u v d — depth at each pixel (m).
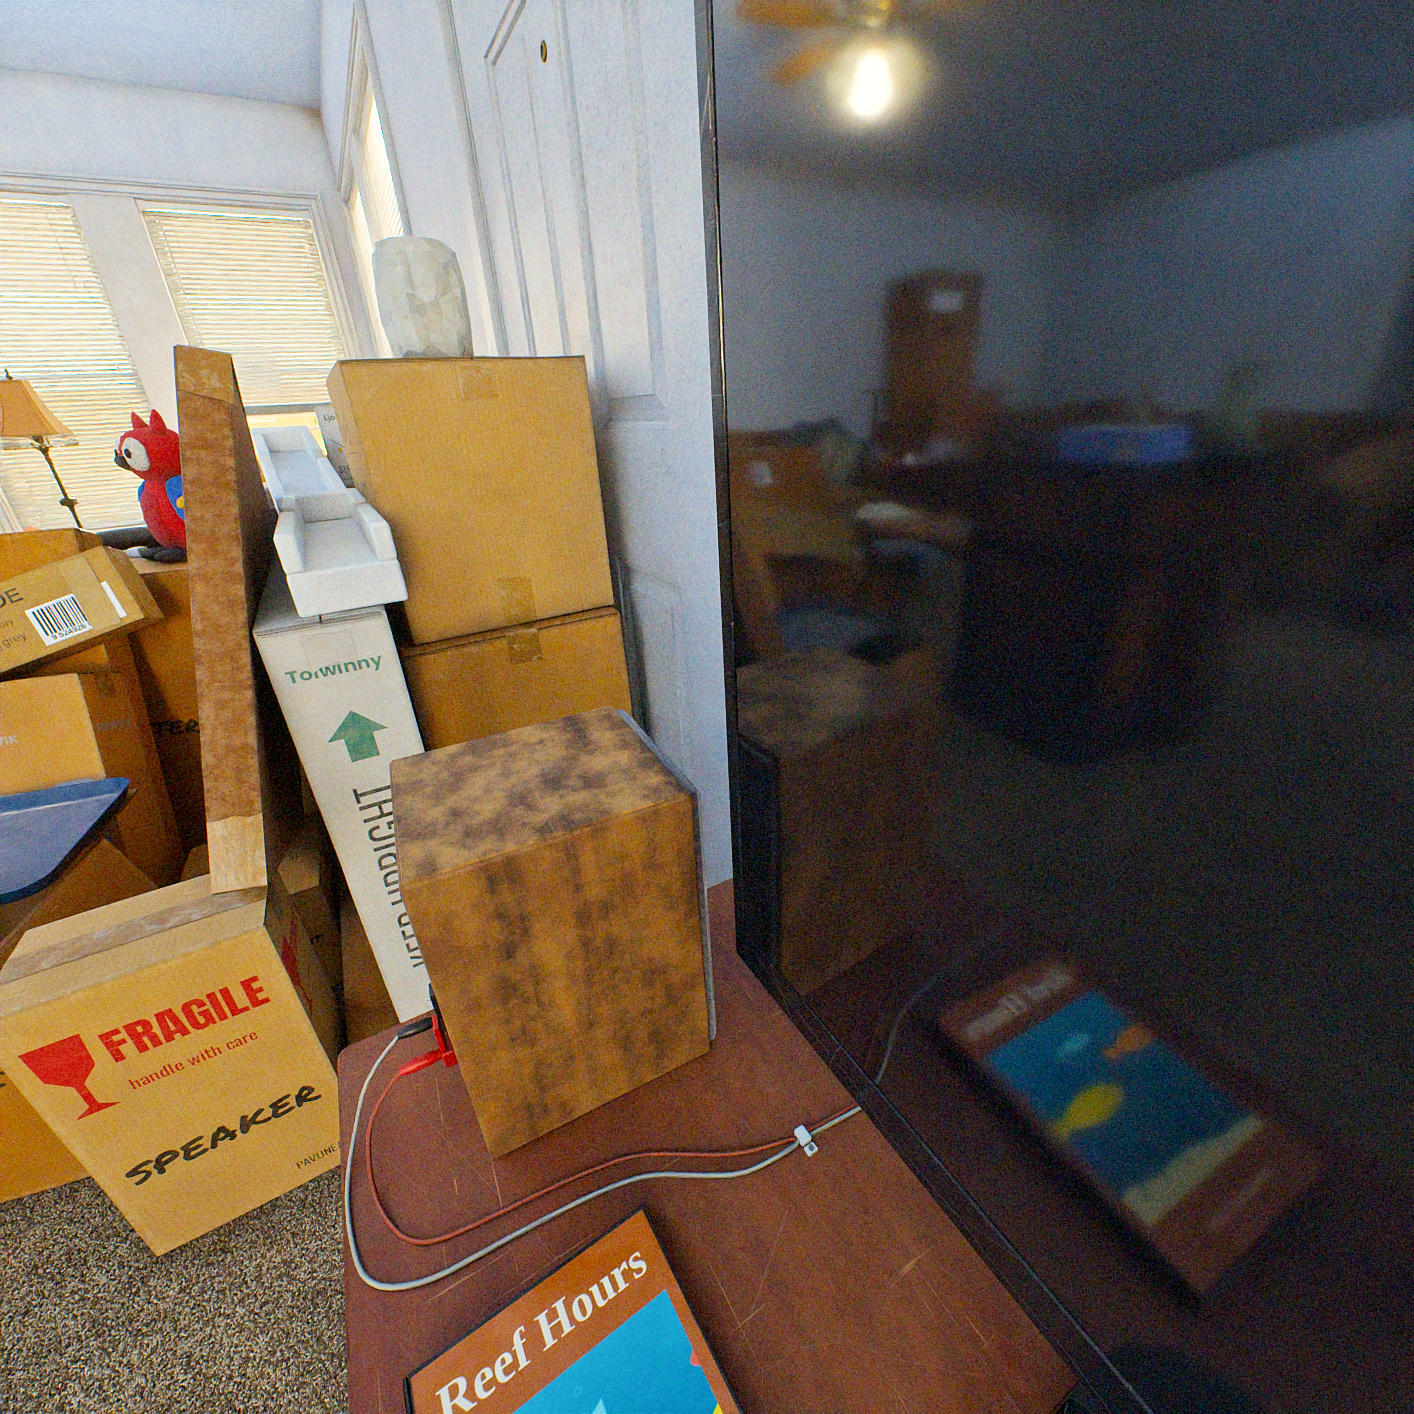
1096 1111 0.212
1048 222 0.155
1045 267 0.158
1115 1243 0.219
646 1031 0.430
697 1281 0.351
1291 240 0.119
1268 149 0.118
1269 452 0.130
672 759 1.166
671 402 0.826
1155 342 0.142
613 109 0.770
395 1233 0.378
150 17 2.320
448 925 0.330
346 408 0.829
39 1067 0.727
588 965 0.385
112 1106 0.782
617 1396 0.301
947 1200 0.301
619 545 1.116
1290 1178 0.163
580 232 0.938
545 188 1.017
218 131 2.925
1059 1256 0.246
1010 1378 0.310
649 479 0.943
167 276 3.028
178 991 0.773
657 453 0.898
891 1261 0.354
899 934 0.283
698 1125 0.427
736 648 0.345
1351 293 0.114
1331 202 0.113
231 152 2.969
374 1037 0.502
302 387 3.418
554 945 0.367
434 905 0.322
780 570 0.290
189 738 1.508
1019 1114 0.245
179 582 1.376
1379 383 0.114
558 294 1.081
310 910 1.218
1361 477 0.119
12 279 2.794
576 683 1.034
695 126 0.640
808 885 0.343
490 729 0.988
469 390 0.839
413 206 1.834
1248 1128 0.169
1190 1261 0.195
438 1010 0.444
